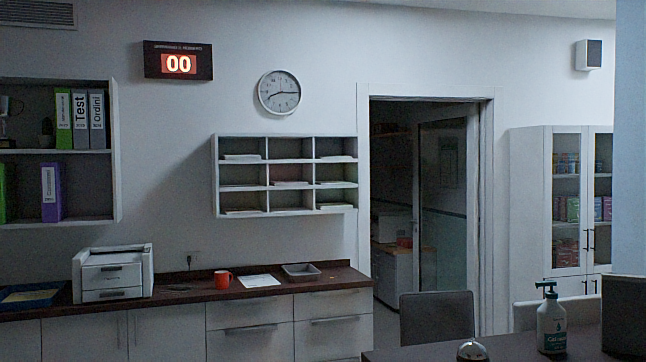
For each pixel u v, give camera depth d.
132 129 3.044
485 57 3.717
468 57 3.677
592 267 3.580
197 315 2.773
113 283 2.651
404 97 3.556
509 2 3.494
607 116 4.052
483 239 3.878
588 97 3.992
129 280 2.673
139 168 3.064
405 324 2.744
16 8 2.832
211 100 3.169
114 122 2.757
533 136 3.536
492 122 3.757
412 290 5.240
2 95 2.837
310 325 2.961
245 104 3.230
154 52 3.015
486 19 3.705
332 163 3.401
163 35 3.073
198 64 3.089
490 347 1.438
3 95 2.838
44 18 2.866
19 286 2.873
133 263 2.681
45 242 2.937
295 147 3.323
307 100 3.346
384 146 6.545
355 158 3.193
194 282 3.055
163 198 3.111
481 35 3.699
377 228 5.636
